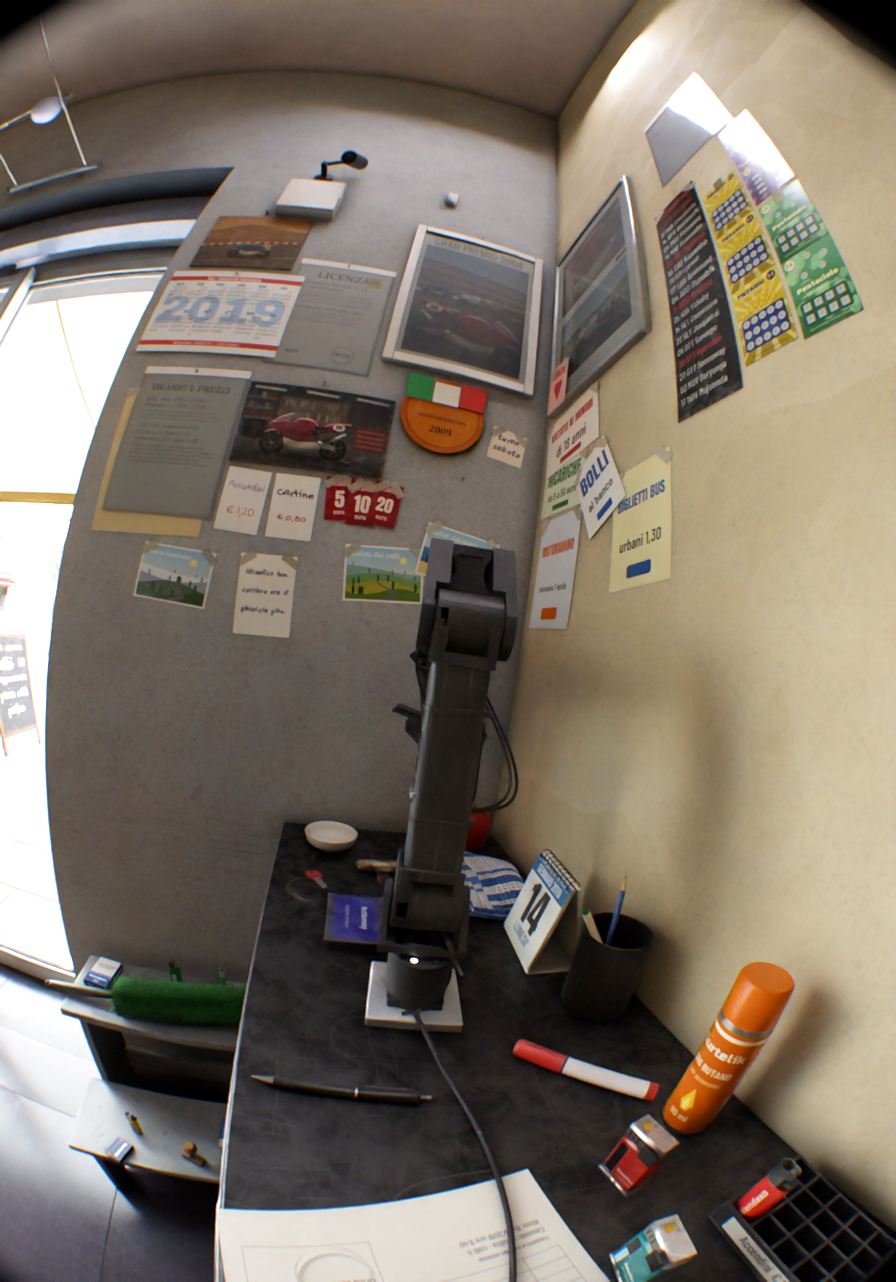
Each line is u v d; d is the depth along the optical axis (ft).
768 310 0.988
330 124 2.274
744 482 1.214
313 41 1.537
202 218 2.170
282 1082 0.774
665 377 1.612
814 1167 0.345
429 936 1.261
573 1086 0.872
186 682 2.451
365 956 1.449
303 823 2.649
